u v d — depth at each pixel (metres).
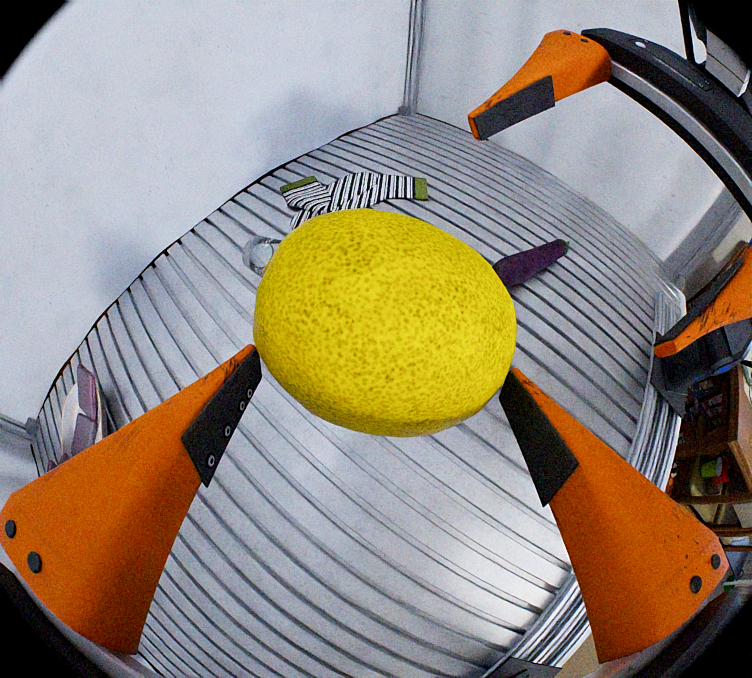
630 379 0.350
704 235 0.344
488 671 0.156
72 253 0.266
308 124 0.533
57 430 0.274
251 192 0.523
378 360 0.060
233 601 0.209
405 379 0.061
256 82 0.366
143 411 0.312
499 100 0.082
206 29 0.203
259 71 0.350
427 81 0.624
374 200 0.496
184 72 0.243
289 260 0.064
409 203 0.502
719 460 0.419
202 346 0.362
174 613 0.177
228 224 0.475
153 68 0.192
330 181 0.532
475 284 0.067
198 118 0.332
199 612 0.190
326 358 0.060
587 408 0.332
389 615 0.217
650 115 0.283
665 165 0.339
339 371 0.061
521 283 0.430
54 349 0.295
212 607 0.198
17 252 0.154
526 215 0.508
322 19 0.323
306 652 0.186
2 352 0.164
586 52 0.058
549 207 0.532
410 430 0.076
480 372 0.068
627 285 0.443
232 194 0.515
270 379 0.357
